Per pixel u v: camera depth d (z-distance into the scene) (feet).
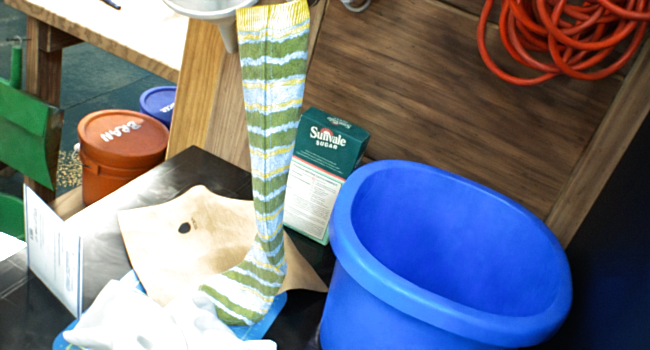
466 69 2.490
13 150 5.055
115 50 4.192
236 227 2.530
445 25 2.453
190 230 2.543
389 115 2.716
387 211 2.462
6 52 9.507
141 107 6.042
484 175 2.641
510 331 1.720
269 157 1.641
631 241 1.715
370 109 2.743
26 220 2.090
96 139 5.360
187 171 2.997
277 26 1.545
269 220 1.687
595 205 2.416
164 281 2.276
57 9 4.345
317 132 2.558
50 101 5.055
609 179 2.382
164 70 4.084
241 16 1.613
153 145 5.530
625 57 1.749
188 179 2.942
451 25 2.443
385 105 2.704
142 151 5.399
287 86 1.600
